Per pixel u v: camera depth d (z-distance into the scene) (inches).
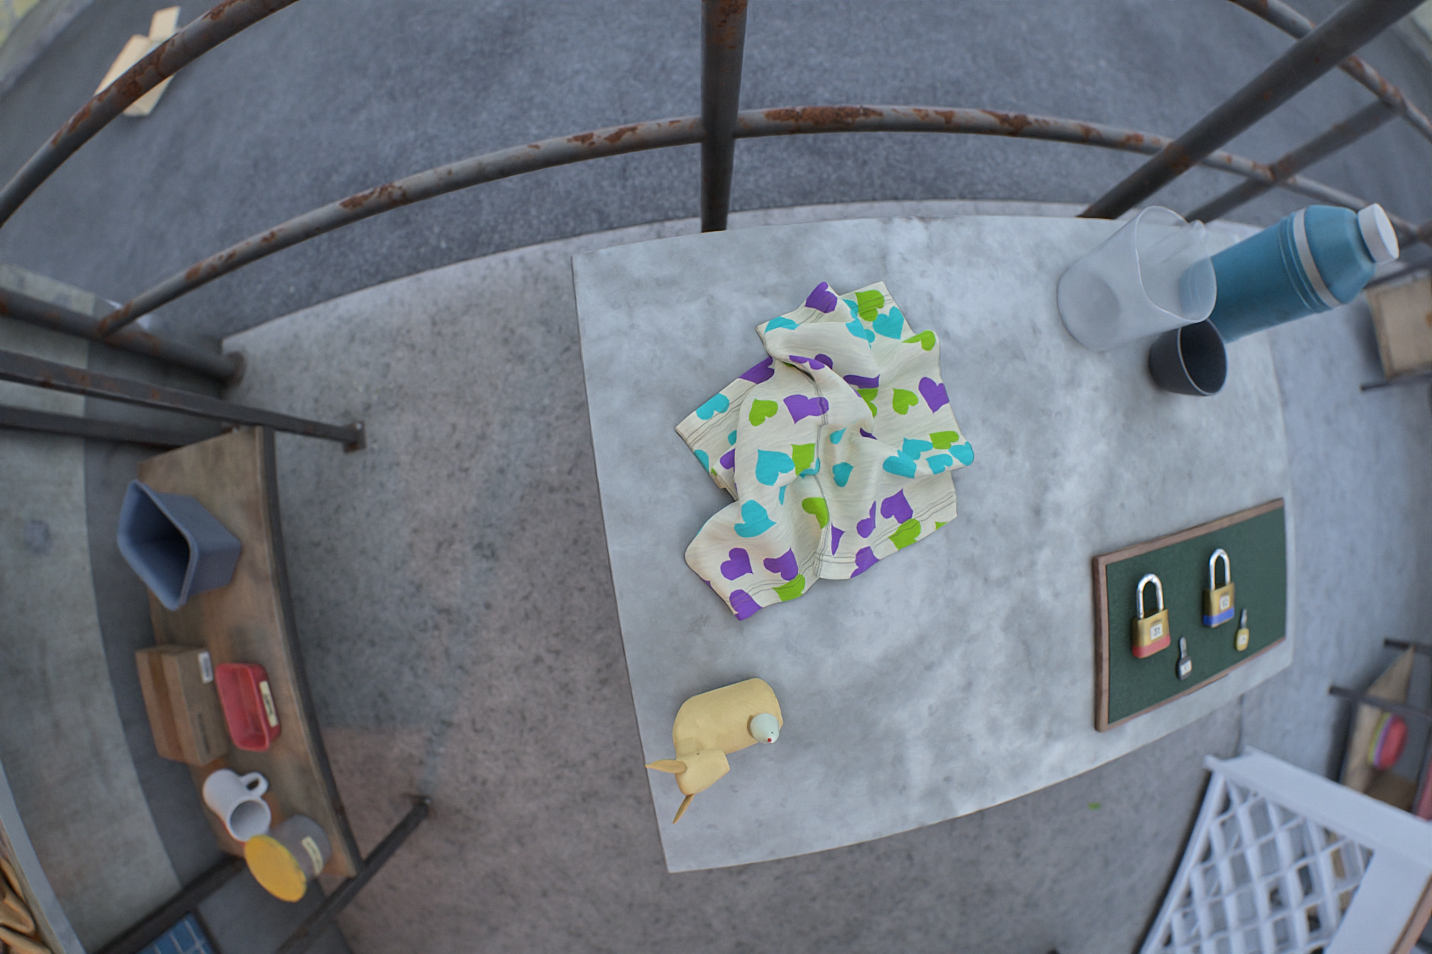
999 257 19.75
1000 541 19.36
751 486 17.18
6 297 15.87
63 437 23.15
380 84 43.14
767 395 17.99
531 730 40.88
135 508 24.28
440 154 42.72
